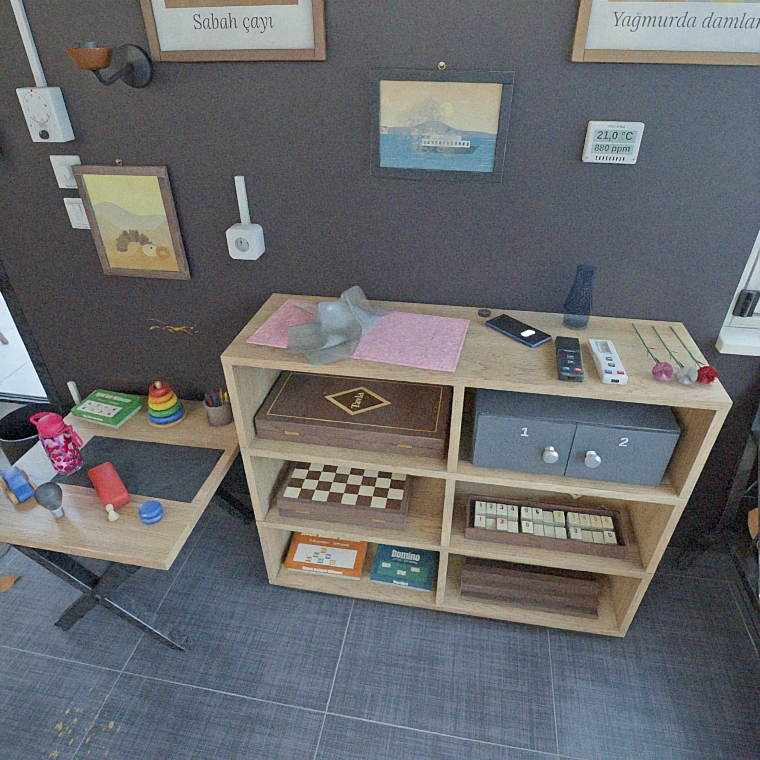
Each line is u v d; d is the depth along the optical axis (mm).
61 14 1145
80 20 1145
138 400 1643
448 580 1610
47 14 1149
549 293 1311
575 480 1211
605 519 1413
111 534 1243
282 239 1356
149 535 1241
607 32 989
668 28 968
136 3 1108
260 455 1314
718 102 1027
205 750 1292
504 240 1258
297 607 1625
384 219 1280
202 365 1638
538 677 1440
